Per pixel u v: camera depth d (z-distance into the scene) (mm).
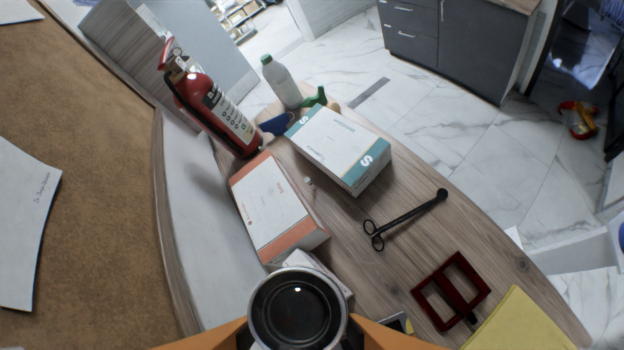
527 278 222
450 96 1480
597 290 392
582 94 862
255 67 2936
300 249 348
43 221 81
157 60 456
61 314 59
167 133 461
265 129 581
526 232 850
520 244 835
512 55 816
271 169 430
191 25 1639
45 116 117
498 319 212
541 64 854
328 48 2446
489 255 275
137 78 449
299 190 469
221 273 289
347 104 1850
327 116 474
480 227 304
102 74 281
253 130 565
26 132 86
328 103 533
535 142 1016
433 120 1451
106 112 248
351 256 378
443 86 1549
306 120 493
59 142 131
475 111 1333
